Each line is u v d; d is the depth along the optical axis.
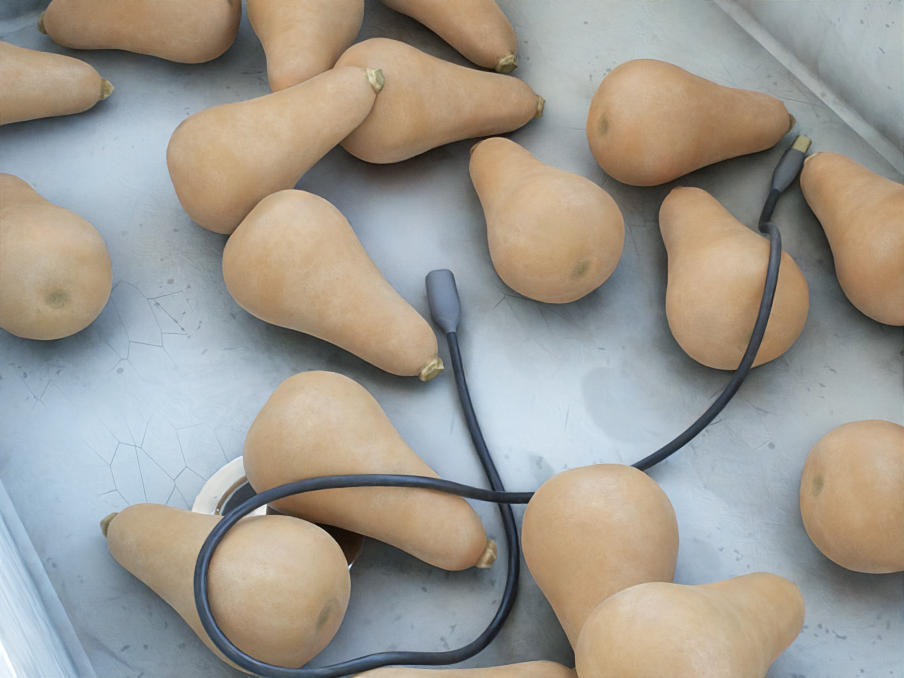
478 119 0.729
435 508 0.580
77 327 0.652
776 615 0.524
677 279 0.642
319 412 0.572
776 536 0.615
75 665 0.570
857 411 0.655
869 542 0.563
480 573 0.603
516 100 0.738
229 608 0.527
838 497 0.569
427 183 0.738
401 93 0.697
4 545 0.495
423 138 0.715
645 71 0.693
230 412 0.650
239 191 0.668
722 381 0.664
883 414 0.654
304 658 0.550
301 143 0.673
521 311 0.688
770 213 0.711
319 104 0.670
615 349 0.675
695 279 0.630
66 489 0.625
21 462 0.633
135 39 0.761
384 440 0.584
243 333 0.678
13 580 0.439
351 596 0.595
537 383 0.662
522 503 0.610
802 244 0.716
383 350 0.641
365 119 0.700
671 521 0.563
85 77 0.744
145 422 0.646
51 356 0.668
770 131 0.731
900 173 0.746
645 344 0.677
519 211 0.648
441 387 0.660
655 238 0.717
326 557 0.546
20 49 0.735
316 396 0.577
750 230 0.659
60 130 0.757
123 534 0.578
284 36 0.719
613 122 0.696
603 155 0.710
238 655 0.517
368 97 0.677
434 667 0.577
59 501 0.621
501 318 0.685
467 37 0.769
